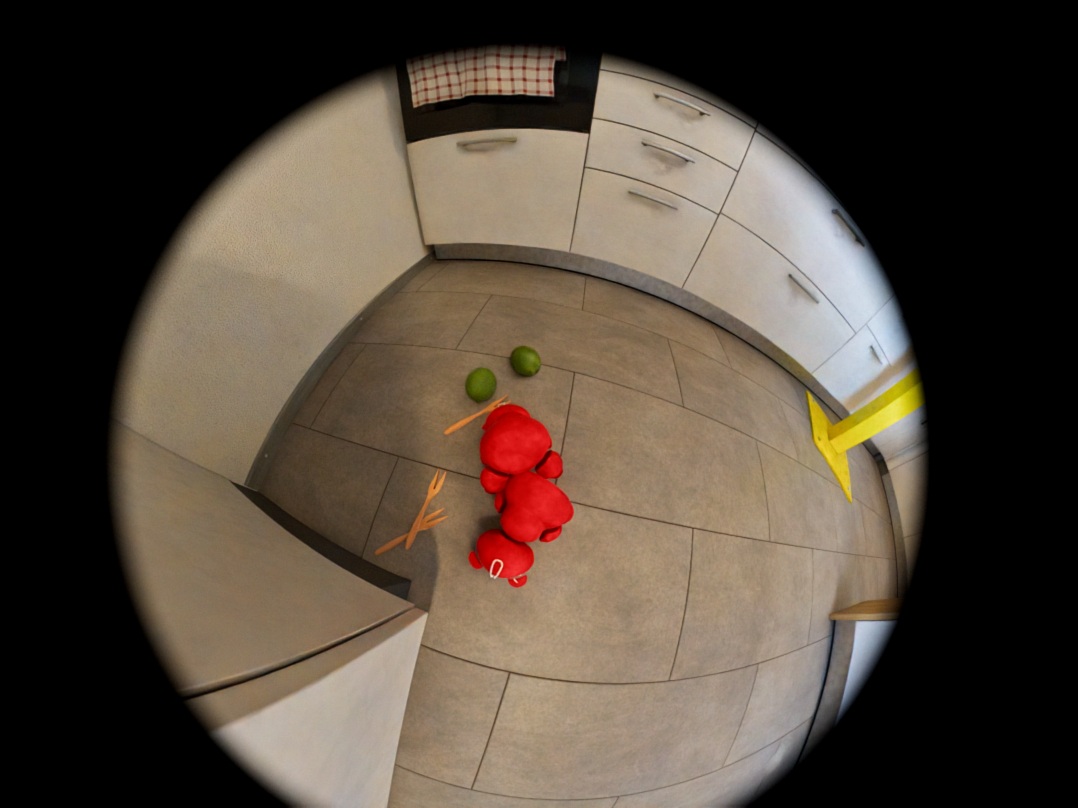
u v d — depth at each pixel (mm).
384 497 368
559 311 596
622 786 145
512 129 249
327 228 290
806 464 433
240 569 87
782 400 546
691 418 461
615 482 393
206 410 194
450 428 415
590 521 365
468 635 288
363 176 266
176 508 66
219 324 169
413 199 478
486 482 304
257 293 221
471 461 401
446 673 259
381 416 434
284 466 379
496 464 291
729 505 377
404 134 244
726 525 360
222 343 190
